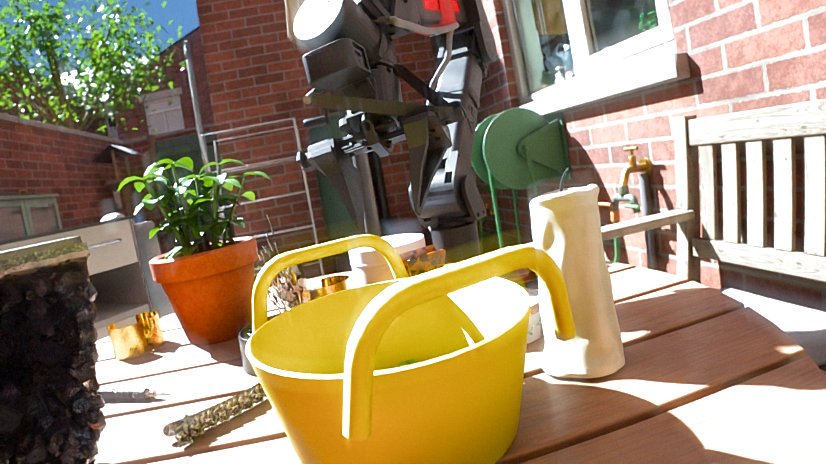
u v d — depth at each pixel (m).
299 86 3.465
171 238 5.817
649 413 0.231
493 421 0.202
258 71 3.403
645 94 1.411
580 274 0.274
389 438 0.185
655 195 1.460
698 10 1.131
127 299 1.424
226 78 3.366
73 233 1.185
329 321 0.307
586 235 0.272
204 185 0.501
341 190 0.439
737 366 0.249
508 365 0.202
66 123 8.068
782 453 0.174
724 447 0.187
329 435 0.191
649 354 0.289
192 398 0.347
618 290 0.424
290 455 0.251
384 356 0.317
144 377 0.414
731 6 1.031
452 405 0.186
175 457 0.269
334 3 0.414
